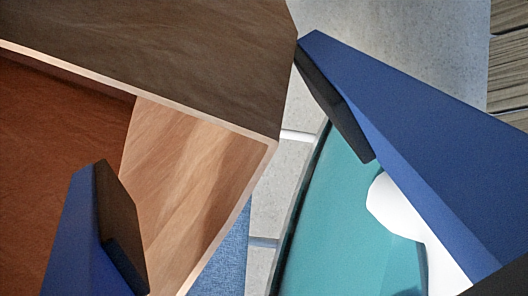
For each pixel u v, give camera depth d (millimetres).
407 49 1808
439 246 595
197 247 158
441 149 111
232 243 660
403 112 125
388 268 643
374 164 667
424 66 1821
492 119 111
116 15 162
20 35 143
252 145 158
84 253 138
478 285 53
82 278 131
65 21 155
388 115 126
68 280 133
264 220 1656
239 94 151
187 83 148
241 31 170
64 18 156
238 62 159
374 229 648
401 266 648
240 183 152
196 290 646
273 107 152
